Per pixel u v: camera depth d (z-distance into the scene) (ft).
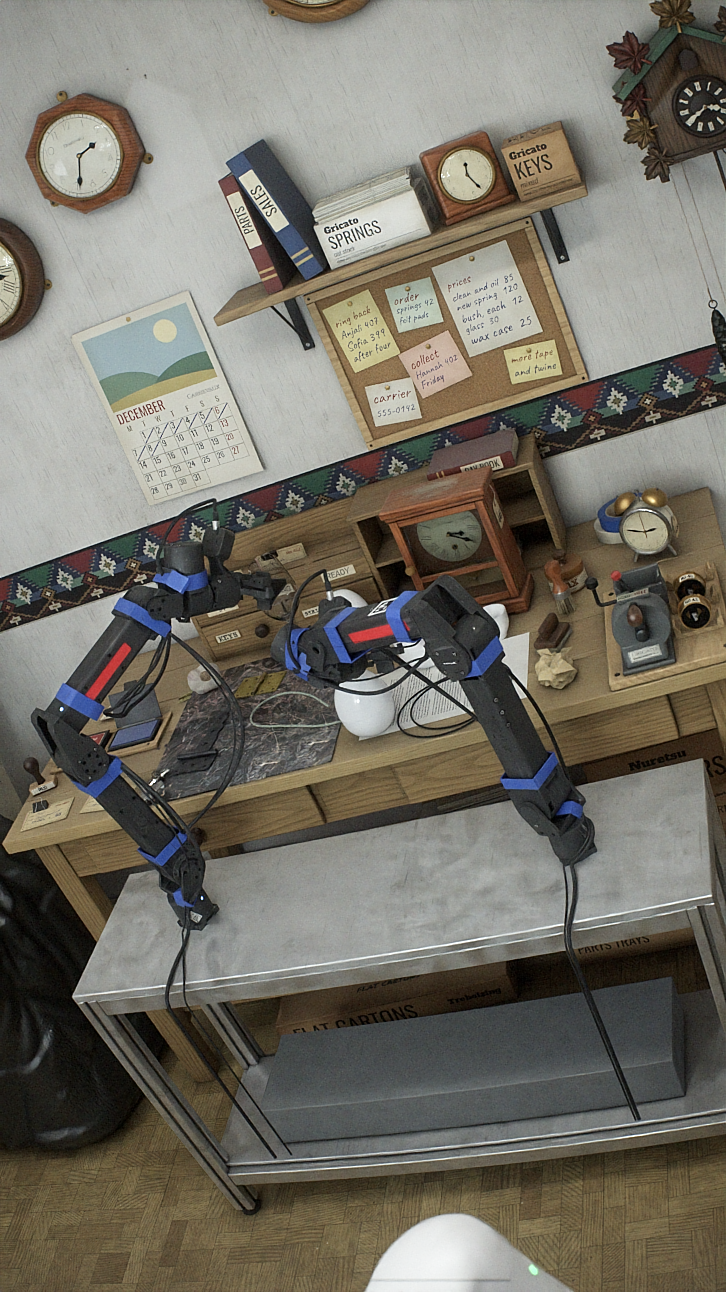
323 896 6.299
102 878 10.424
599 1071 6.212
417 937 5.738
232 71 6.917
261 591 6.333
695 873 5.350
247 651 8.393
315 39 6.757
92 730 8.304
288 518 8.337
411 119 6.938
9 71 7.056
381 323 7.586
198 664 8.547
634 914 5.320
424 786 6.787
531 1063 6.452
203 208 7.388
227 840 7.195
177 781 7.211
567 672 6.419
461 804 8.343
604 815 5.968
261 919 6.329
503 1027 6.772
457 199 6.689
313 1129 6.909
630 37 6.010
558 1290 1.966
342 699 6.670
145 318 7.797
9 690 9.523
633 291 7.284
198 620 8.322
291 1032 8.379
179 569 6.140
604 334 7.452
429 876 6.105
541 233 7.186
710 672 6.100
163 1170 7.843
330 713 7.200
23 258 7.532
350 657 5.905
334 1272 6.615
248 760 7.100
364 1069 6.900
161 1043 8.815
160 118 7.120
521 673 6.762
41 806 7.577
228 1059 8.609
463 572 7.307
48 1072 7.818
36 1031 7.794
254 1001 9.073
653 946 7.878
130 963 6.419
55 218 7.534
